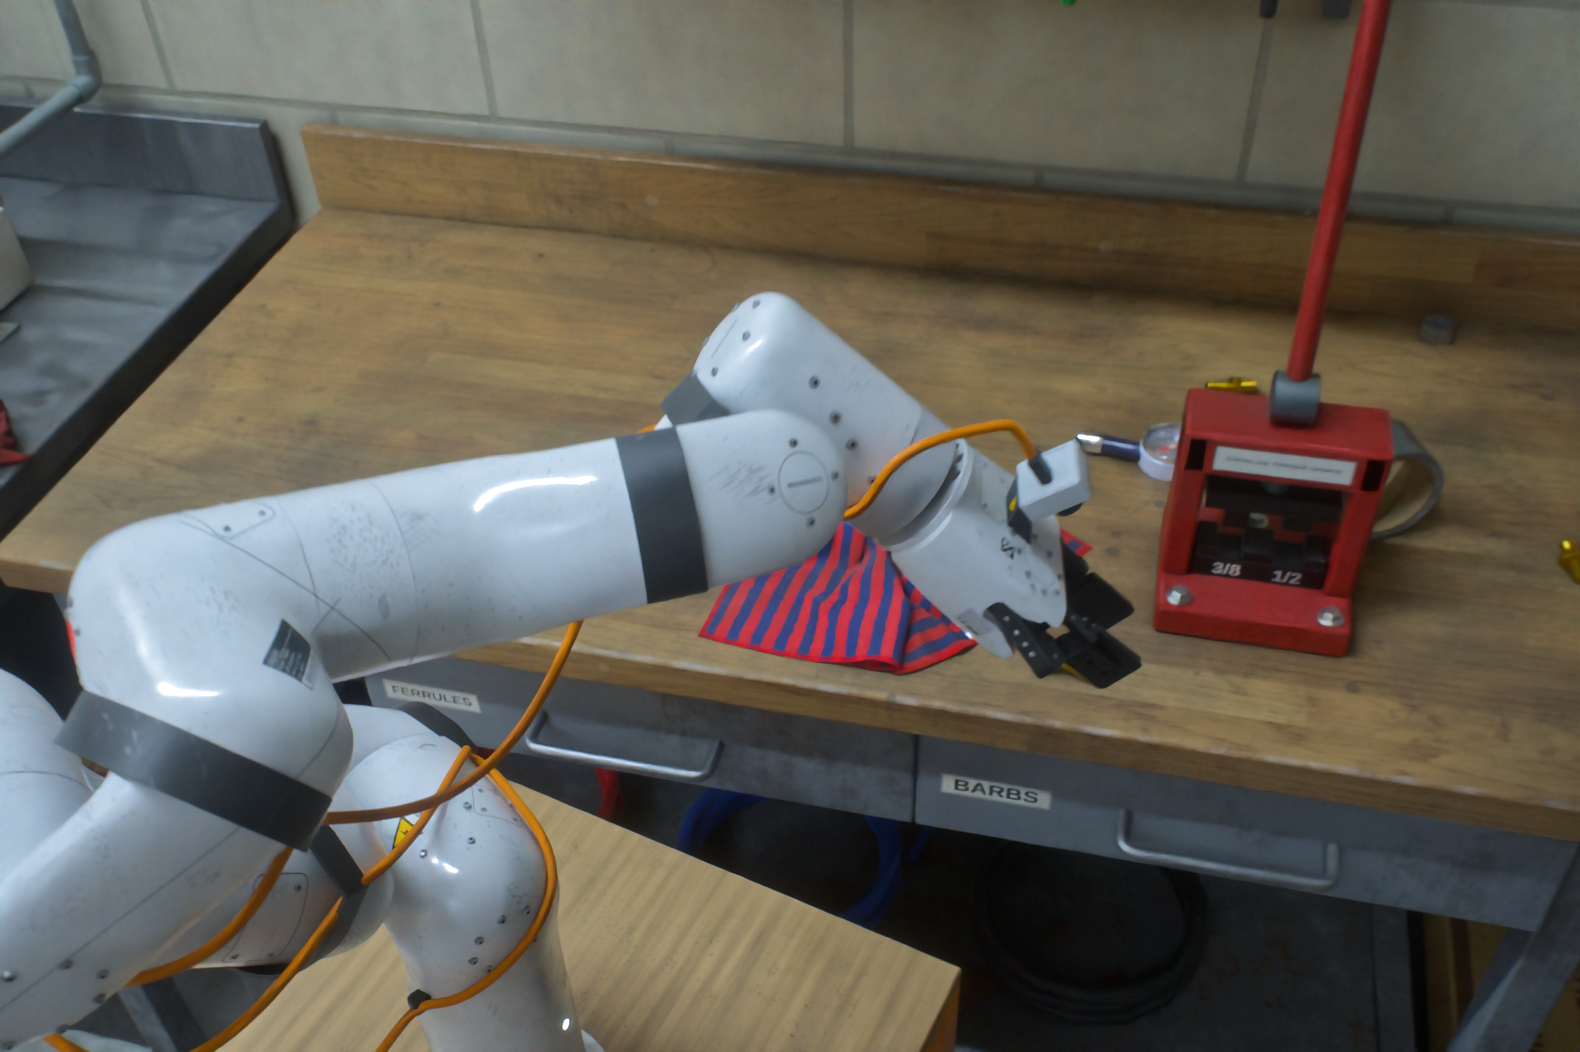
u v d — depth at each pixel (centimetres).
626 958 112.2
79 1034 196.1
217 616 56.4
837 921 114.1
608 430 142.6
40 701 63.0
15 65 178.2
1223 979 172.4
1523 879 113.8
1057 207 154.4
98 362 154.0
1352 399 142.7
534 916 83.3
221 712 53.7
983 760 119.7
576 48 159.1
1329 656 117.6
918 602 121.9
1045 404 143.6
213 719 53.6
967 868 185.1
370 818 65.4
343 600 60.8
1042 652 81.2
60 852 53.1
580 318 157.5
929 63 150.7
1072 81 148.4
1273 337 151.0
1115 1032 167.8
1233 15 140.5
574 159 164.6
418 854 81.9
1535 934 119.0
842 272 162.8
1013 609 81.0
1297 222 149.2
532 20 158.2
